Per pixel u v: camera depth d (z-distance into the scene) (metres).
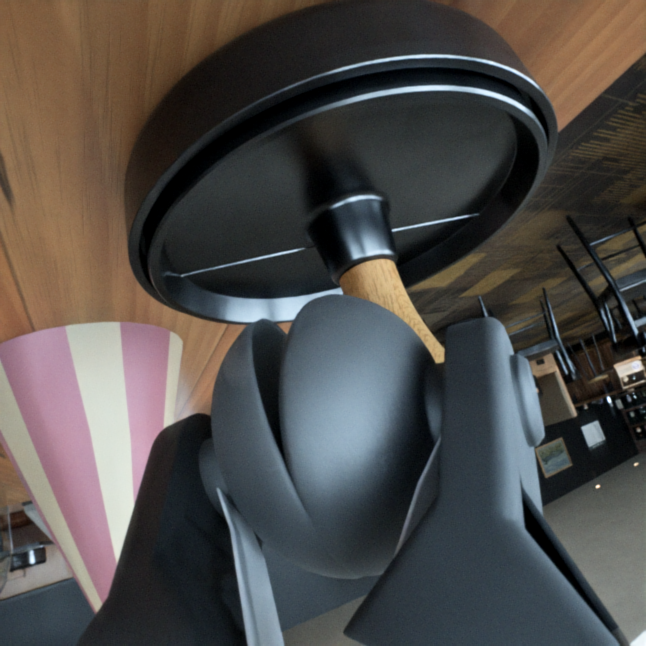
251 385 0.054
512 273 2.964
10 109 0.095
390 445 0.052
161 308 0.213
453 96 0.092
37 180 0.117
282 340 0.081
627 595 3.679
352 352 0.055
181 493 0.059
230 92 0.087
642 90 1.437
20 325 0.185
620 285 2.163
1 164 0.108
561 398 6.692
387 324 0.061
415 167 0.130
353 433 0.051
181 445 0.065
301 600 5.971
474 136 0.123
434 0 0.102
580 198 2.137
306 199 0.129
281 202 0.127
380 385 0.054
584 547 5.220
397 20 0.088
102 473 0.200
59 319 0.191
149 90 0.103
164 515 0.053
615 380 7.859
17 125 0.099
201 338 0.265
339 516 0.050
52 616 4.828
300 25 0.087
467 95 0.093
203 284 0.158
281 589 5.929
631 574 4.045
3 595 4.652
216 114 0.087
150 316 0.217
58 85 0.094
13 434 0.197
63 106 0.099
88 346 0.202
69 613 4.900
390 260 0.136
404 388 0.056
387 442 0.052
